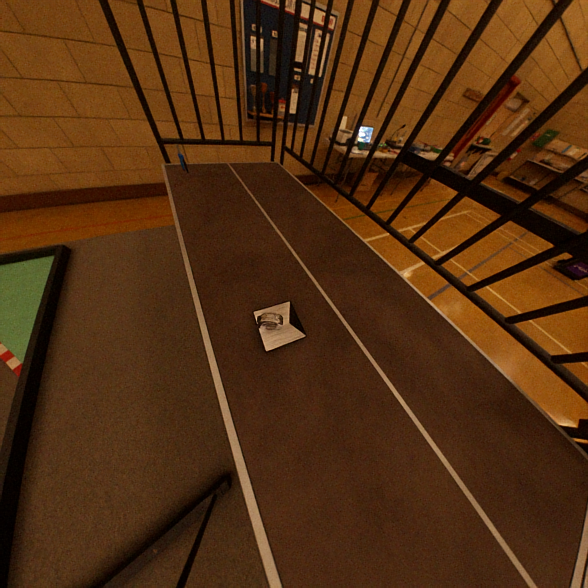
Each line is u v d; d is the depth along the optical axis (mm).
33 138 1359
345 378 454
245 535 720
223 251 666
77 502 696
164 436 870
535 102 4245
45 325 1044
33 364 909
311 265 696
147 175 1945
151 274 1441
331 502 315
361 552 283
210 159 2110
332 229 883
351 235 877
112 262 1451
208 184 966
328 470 341
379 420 408
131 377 997
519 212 417
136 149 1725
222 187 970
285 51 1622
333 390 432
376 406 425
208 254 644
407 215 2978
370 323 572
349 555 279
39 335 990
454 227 3010
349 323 559
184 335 1189
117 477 760
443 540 303
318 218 927
